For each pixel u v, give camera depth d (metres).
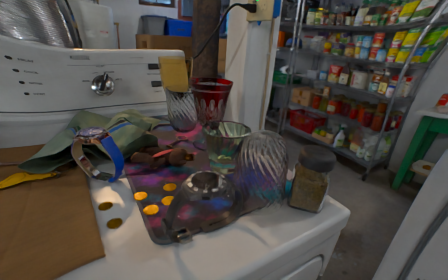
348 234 1.536
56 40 0.638
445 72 1.975
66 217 0.281
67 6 2.827
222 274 0.235
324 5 2.658
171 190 0.352
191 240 0.268
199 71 0.973
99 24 3.058
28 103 0.540
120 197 0.332
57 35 0.638
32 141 0.470
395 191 2.057
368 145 2.229
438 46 1.854
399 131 2.221
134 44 3.987
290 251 0.280
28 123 0.539
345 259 1.344
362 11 1.954
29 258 0.234
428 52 1.826
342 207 0.350
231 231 0.290
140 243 0.262
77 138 0.321
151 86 0.693
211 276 0.232
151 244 0.262
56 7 0.640
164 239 0.268
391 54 1.831
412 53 1.703
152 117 0.651
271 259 0.263
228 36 0.879
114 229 0.277
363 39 2.015
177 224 0.291
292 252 0.284
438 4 1.713
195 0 0.869
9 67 0.538
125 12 3.706
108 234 0.268
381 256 1.378
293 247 0.282
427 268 0.780
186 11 4.117
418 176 2.220
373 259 1.353
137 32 3.931
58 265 0.226
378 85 2.019
